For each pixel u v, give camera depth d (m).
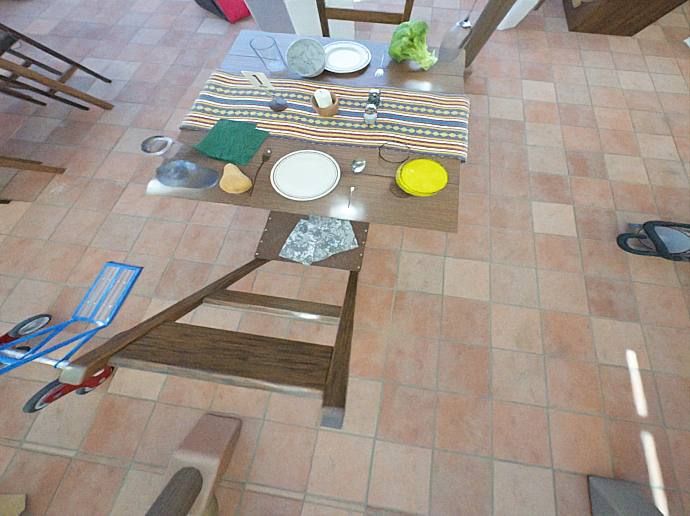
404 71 0.618
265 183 0.494
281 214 0.753
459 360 0.957
